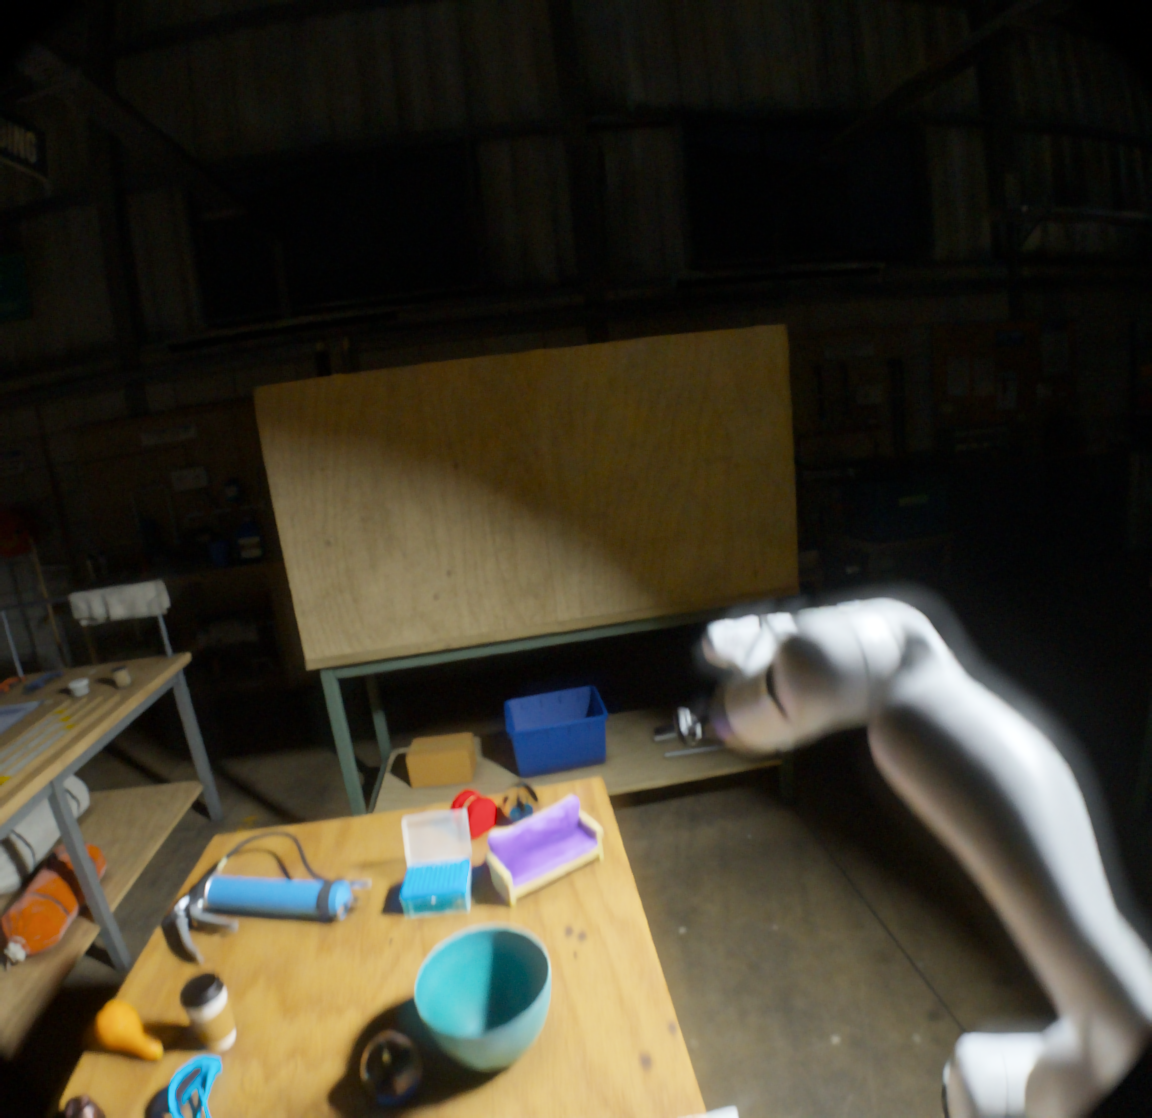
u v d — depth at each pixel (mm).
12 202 4131
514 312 4596
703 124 4589
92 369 4310
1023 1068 442
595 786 1440
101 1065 802
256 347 4431
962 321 4999
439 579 2199
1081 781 2382
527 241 4701
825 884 2116
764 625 597
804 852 2288
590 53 4452
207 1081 776
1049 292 5040
